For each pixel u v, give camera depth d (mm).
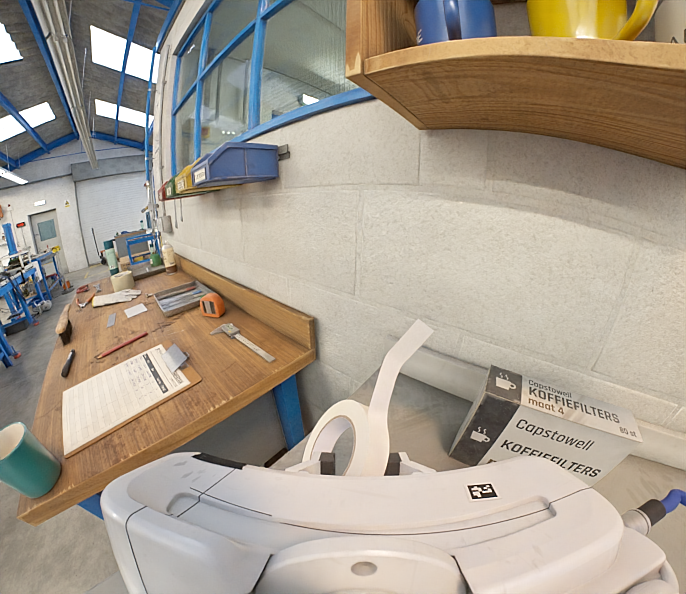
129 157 4786
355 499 72
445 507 61
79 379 322
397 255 352
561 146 164
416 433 270
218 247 759
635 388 155
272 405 597
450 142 247
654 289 126
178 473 71
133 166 5008
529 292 244
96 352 422
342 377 532
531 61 69
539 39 56
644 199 114
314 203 423
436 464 224
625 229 142
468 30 97
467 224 272
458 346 333
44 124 1873
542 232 214
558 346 231
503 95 121
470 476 79
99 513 176
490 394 180
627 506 88
